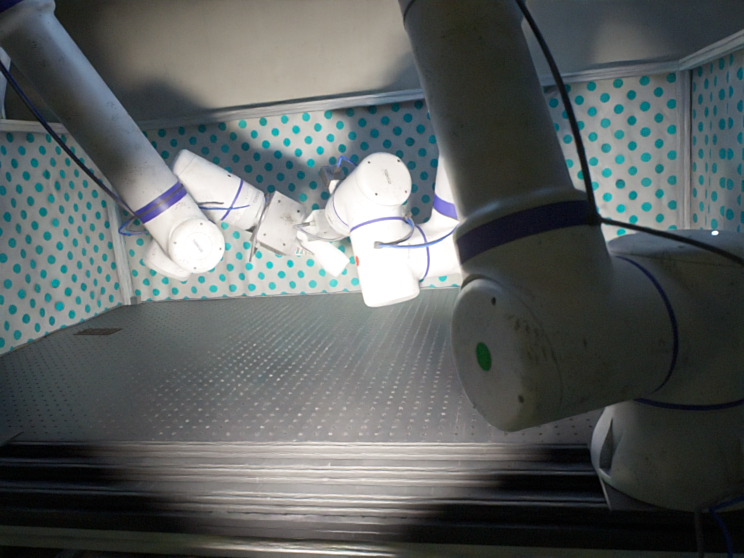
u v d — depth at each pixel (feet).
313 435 3.201
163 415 3.660
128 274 7.148
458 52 2.144
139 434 3.413
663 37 5.832
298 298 6.649
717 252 1.784
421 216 6.460
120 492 2.649
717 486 2.077
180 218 3.508
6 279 5.532
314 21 6.422
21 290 5.672
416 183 6.392
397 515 2.392
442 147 2.233
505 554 2.358
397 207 3.433
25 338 5.707
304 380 4.049
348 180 3.475
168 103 6.895
